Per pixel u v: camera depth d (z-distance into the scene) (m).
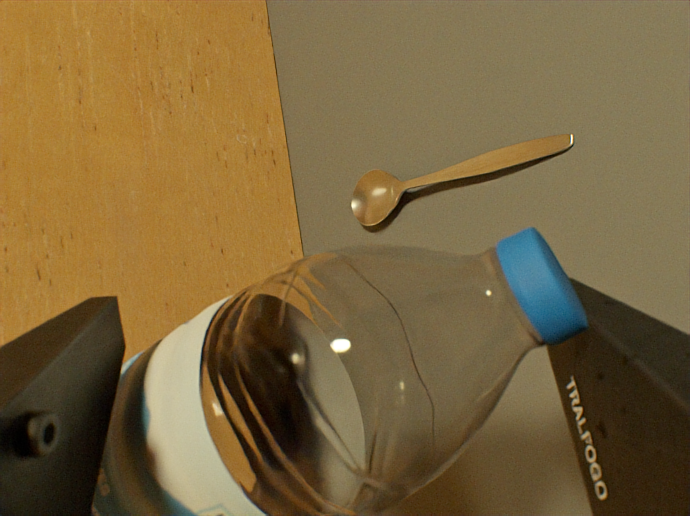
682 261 0.163
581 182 0.193
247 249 0.350
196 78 0.378
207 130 0.367
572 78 0.197
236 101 0.390
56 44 0.329
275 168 0.387
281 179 0.386
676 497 0.063
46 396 0.074
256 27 0.429
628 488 0.074
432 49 0.265
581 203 0.192
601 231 0.185
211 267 0.331
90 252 0.295
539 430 0.204
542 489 0.201
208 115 0.372
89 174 0.310
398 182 0.269
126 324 0.291
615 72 0.183
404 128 0.281
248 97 0.398
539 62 0.210
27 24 0.324
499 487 0.219
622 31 0.182
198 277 0.324
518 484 0.211
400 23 0.288
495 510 0.220
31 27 0.324
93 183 0.310
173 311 0.308
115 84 0.341
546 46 0.208
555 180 0.202
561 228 0.199
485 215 0.231
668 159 0.167
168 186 0.335
